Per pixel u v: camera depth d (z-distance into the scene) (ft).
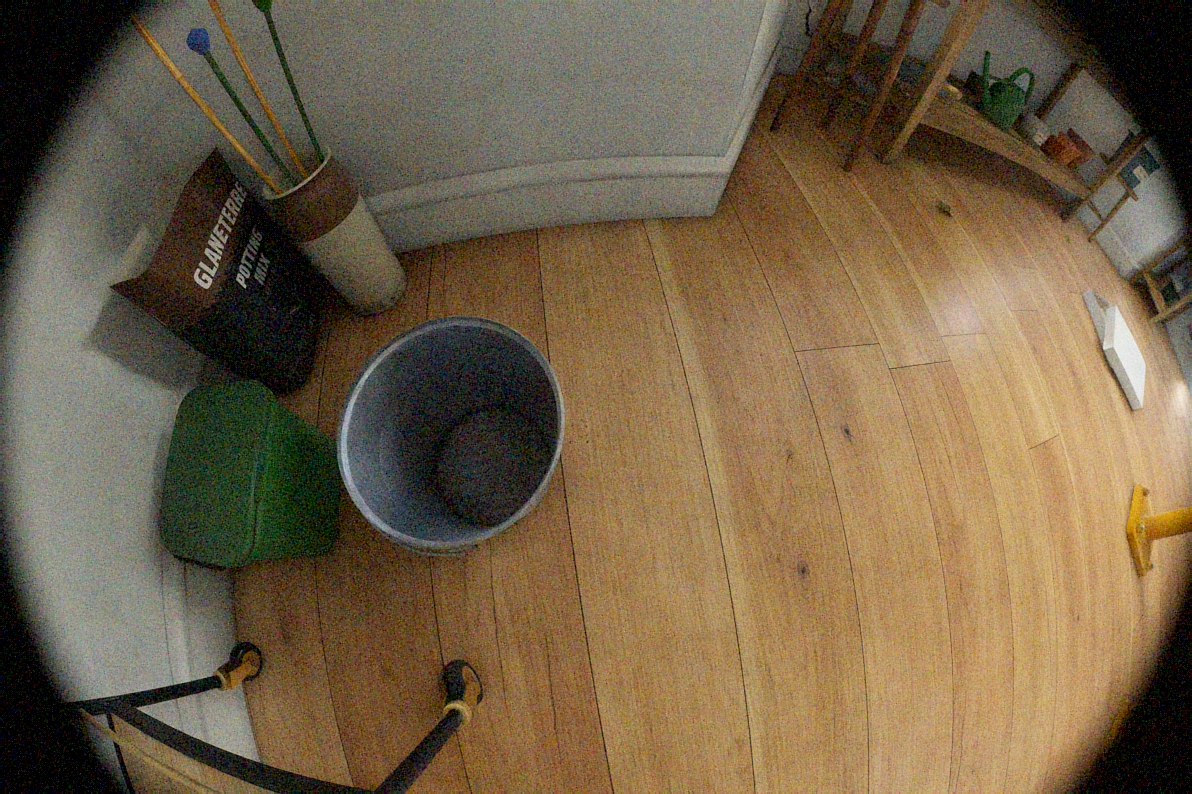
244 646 1.230
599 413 1.824
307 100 1.121
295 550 1.265
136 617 0.808
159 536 1.083
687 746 1.308
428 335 1.247
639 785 1.238
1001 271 2.363
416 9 0.925
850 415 1.844
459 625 1.484
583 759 1.286
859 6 2.295
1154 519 1.266
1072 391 1.970
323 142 1.352
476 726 1.324
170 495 0.971
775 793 1.191
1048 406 1.907
